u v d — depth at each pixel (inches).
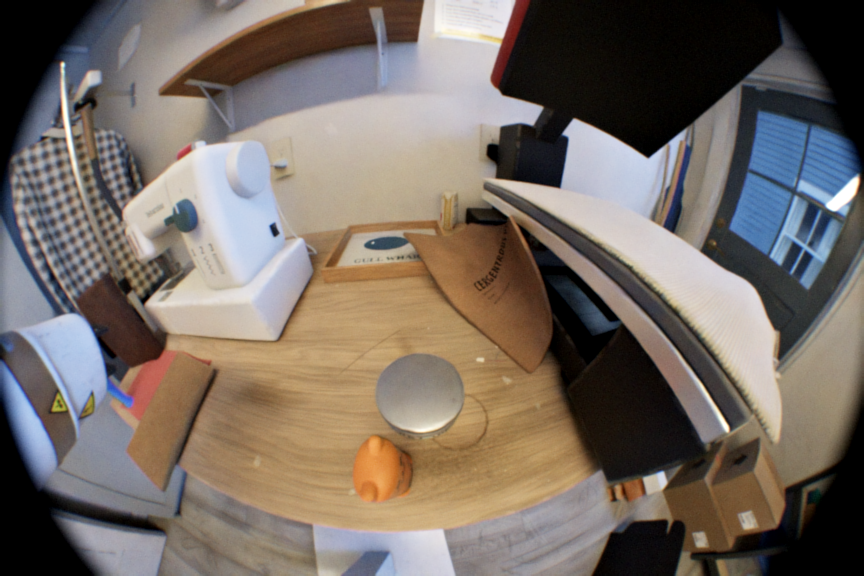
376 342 9.73
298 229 21.56
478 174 20.80
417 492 4.52
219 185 5.00
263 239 8.82
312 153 16.66
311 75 11.19
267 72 9.21
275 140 14.56
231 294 7.16
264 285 8.17
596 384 4.91
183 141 9.24
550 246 6.42
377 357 9.02
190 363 5.75
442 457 5.57
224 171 5.08
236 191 6.02
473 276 13.65
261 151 6.61
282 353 8.60
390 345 9.63
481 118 16.81
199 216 4.84
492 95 15.14
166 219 4.41
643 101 4.63
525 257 9.06
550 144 13.84
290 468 4.43
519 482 4.59
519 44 4.32
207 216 5.02
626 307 3.47
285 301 10.06
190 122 8.32
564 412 6.54
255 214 7.90
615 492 14.67
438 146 18.48
